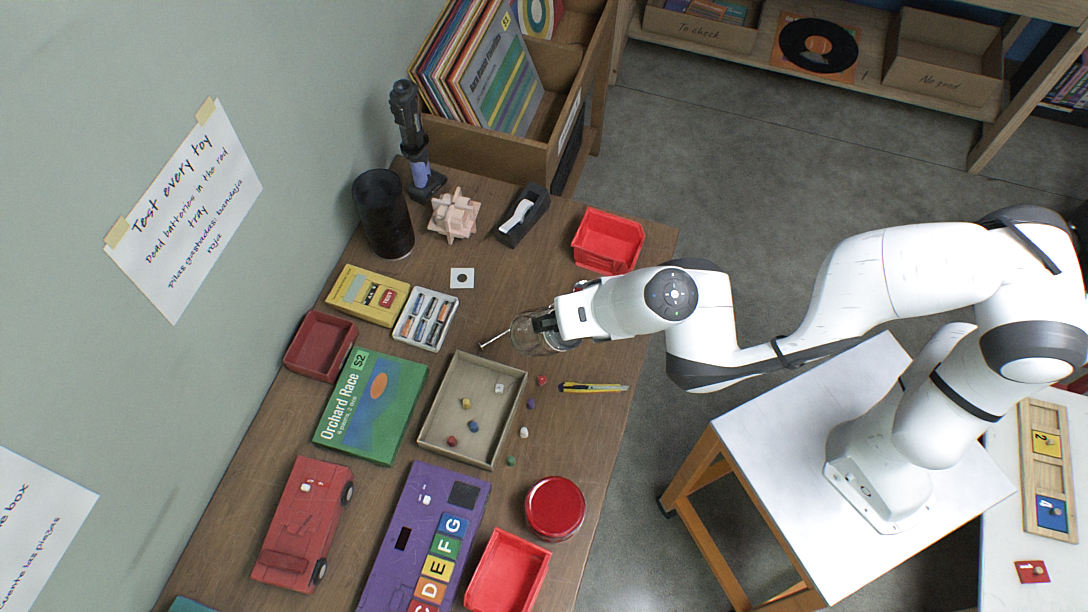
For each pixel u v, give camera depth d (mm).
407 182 1718
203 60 1000
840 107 2873
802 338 901
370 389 1437
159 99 940
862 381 1497
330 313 1548
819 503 1375
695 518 1892
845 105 2879
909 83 2618
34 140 775
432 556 1268
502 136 1751
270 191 1265
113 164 895
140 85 901
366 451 1376
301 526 1268
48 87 773
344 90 1421
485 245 1636
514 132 1914
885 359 1522
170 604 1267
